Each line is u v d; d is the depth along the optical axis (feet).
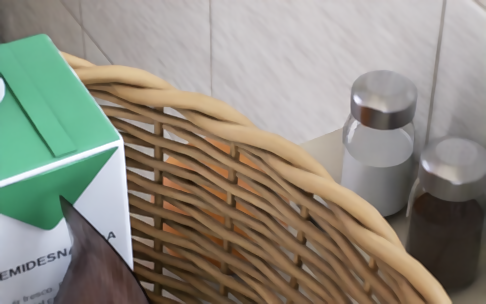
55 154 1.468
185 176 1.861
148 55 3.543
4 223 1.480
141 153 1.886
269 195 1.770
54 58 1.602
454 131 2.300
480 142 2.238
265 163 1.754
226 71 3.107
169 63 3.424
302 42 2.703
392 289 1.619
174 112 3.517
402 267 1.557
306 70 2.731
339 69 2.600
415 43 2.314
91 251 1.447
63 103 1.539
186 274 1.962
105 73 1.826
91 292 1.459
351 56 2.538
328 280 1.735
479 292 2.194
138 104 1.842
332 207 1.671
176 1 3.234
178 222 1.909
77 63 1.857
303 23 2.670
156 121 1.844
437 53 2.262
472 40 2.154
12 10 4.612
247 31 2.924
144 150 3.851
